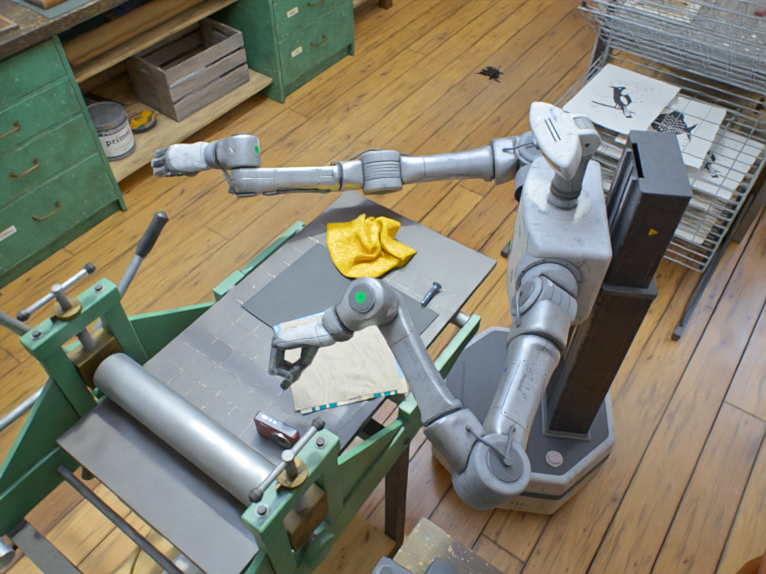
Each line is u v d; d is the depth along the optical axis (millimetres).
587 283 1343
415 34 3989
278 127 3335
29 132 2359
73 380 1221
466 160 1560
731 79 2187
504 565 1893
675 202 1225
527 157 1539
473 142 3258
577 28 4044
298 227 1635
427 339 1376
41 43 2257
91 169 2649
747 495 2039
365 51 3849
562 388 1727
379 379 1299
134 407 1178
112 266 2679
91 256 2717
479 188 3020
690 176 1995
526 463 1024
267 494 932
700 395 2279
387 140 3266
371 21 4096
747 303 2560
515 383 1127
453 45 3901
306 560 1117
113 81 3359
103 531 1955
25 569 1883
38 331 1117
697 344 2441
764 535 1957
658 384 2308
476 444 1021
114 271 2660
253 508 919
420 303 1437
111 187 2773
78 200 2664
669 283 2629
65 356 1177
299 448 916
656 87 2322
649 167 1265
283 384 1168
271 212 2905
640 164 1411
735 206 1977
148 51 3162
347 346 1353
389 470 1453
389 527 1704
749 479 2074
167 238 2790
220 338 1376
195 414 1157
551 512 1944
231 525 1111
